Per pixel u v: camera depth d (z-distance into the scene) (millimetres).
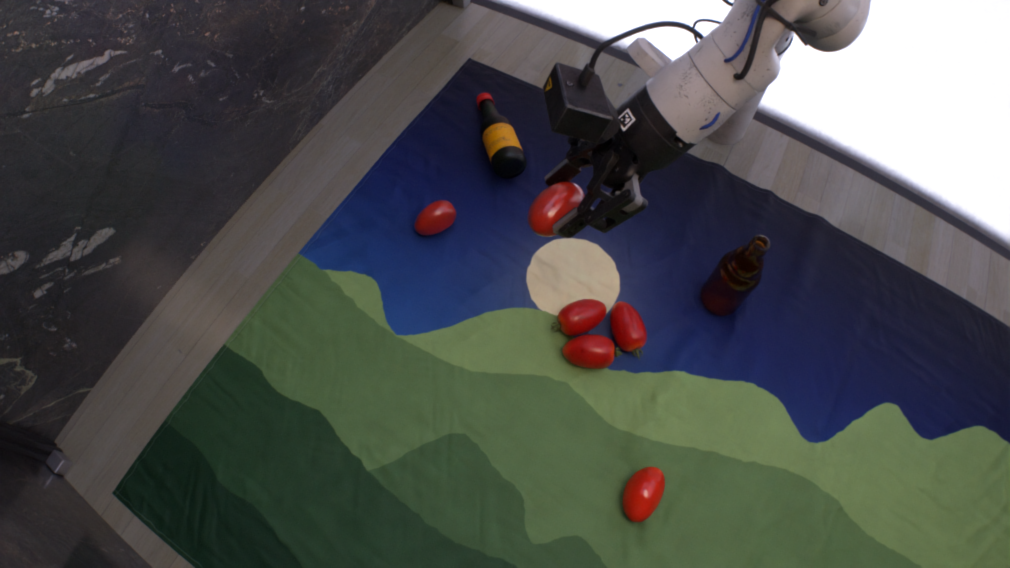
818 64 2175
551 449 815
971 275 928
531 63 1168
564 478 795
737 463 796
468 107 1112
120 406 844
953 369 845
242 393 856
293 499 783
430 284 939
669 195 1012
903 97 2102
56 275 707
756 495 771
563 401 848
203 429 829
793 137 1081
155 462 803
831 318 897
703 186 1012
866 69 2173
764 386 848
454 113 1105
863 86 2123
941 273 932
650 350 881
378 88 1142
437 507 779
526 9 2309
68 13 554
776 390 845
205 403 848
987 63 2243
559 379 863
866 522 742
